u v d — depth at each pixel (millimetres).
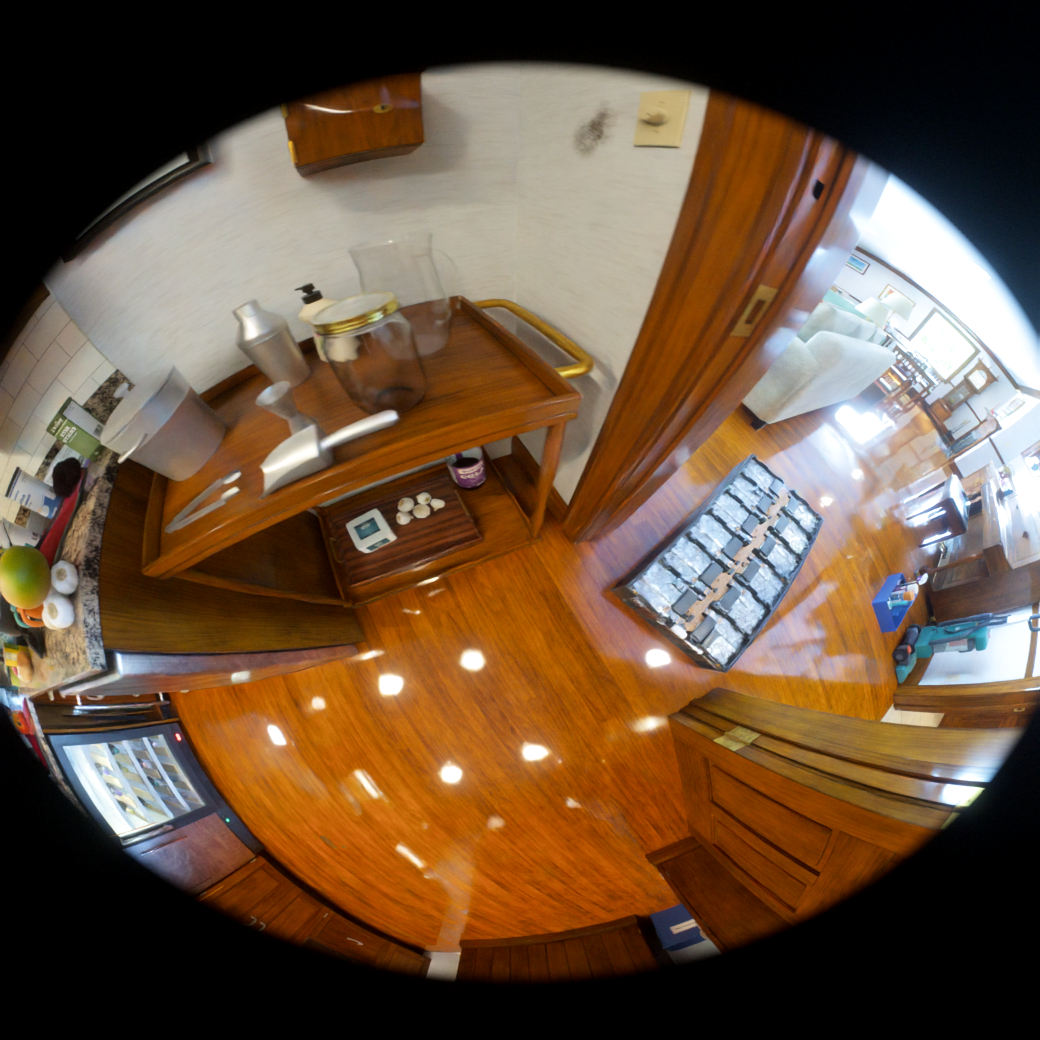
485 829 619
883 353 820
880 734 191
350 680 878
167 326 207
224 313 272
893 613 832
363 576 922
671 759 757
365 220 237
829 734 307
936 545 1111
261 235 167
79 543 143
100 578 159
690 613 871
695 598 880
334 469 285
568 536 1119
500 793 710
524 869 492
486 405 359
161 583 283
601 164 119
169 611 276
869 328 747
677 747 752
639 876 419
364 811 616
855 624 934
